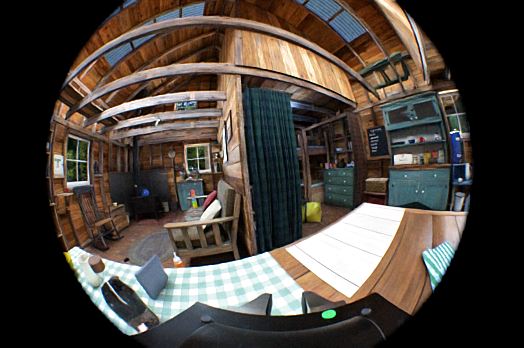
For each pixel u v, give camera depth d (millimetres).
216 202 1451
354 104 2066
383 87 1292
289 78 1427
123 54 819
